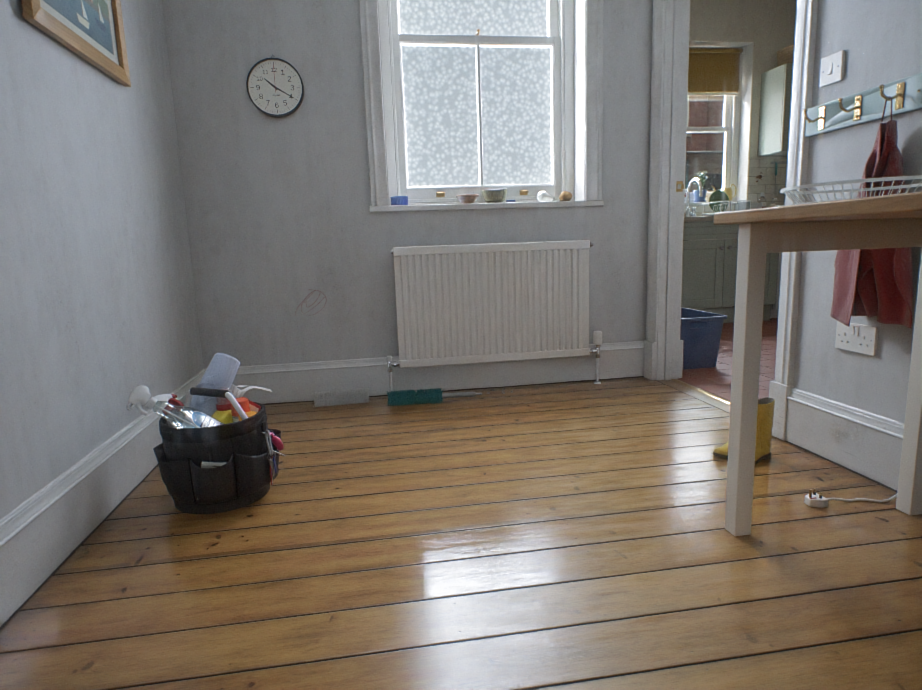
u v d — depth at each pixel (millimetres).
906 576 1268
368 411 2708
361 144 2781
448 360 2933
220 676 1042
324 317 2888
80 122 1730
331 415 2664
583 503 1677
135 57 2201
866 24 1704
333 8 2664
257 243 2782
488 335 2952
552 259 2937
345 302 2892
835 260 1775
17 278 1369
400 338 2885
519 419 2501
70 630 1187
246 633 1158
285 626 1175
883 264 1604
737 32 5178
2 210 1328
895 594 1207
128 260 2018
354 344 2933
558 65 3024
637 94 2946
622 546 1434
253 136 2701
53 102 1583
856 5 1734
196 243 2739
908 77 1564
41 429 1429
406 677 1024
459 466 1993
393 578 1332
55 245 1547
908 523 1496
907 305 1579
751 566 1328
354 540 1512
